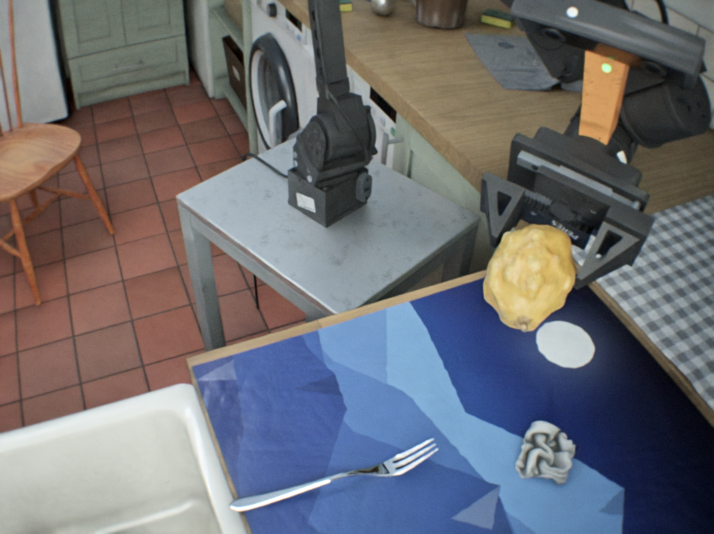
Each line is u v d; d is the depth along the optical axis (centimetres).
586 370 67.2
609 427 61.5
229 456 57.2
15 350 175.7
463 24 147.2
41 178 172.7
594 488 56.1
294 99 188.2
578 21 34.3
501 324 71.9
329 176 91.0
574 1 34.4
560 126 109.6
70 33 261.3
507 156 100.1
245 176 105.3
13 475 62.1
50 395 164.9
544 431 58.3
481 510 54.3
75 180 244.4
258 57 207.1
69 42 264.0
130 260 209.3
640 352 69.5
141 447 68.6
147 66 293.1
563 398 64.2
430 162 114.4
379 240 94.3
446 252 97.2
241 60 284.0
